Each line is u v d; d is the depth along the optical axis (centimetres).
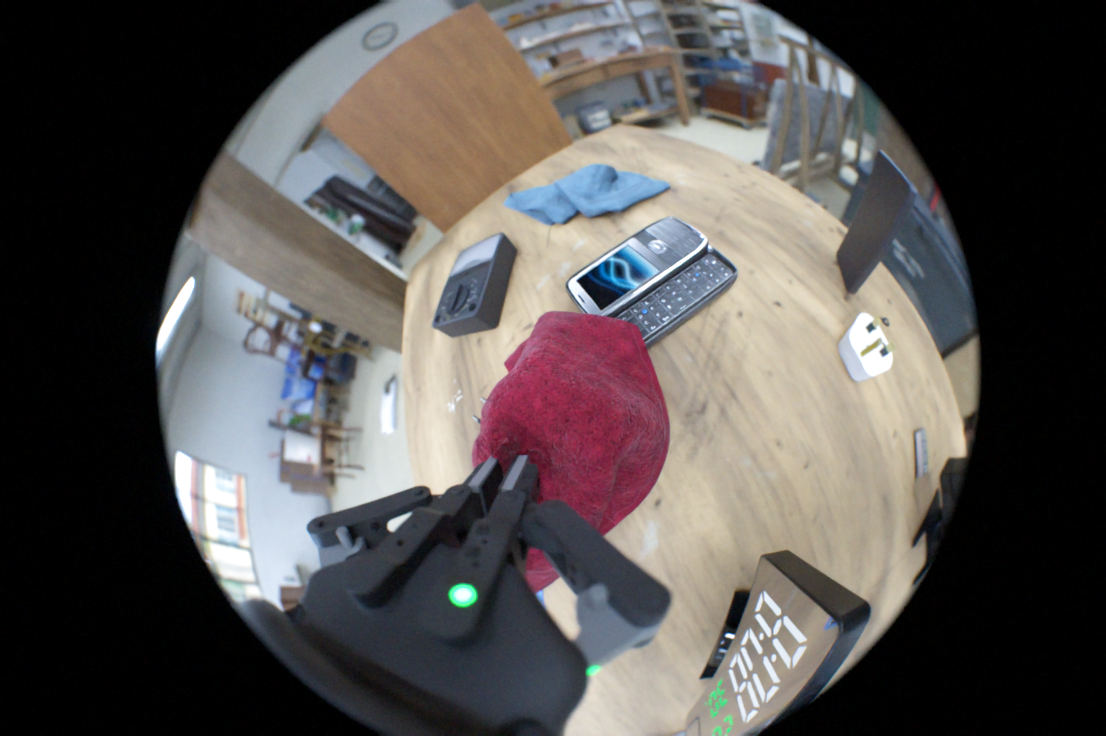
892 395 6.8
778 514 9.9
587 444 12.2
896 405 6.4
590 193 23.9
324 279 28.6
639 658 8.9
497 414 12.9
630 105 137.5
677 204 21.1
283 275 21.4
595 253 23.2
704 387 15.1
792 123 37.0
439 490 21.8
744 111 86.3
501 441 12.0
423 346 31.4
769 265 15.1
